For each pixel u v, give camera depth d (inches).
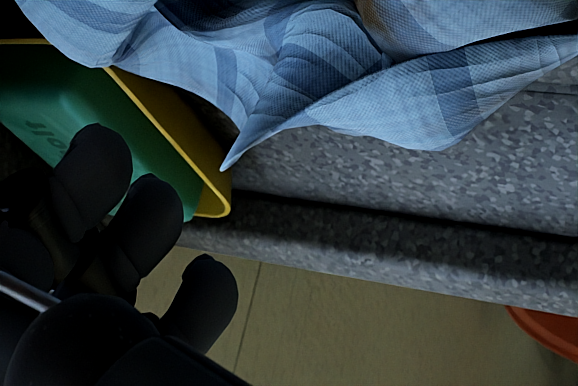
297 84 9.24
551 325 56.18
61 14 9.53
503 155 13.98
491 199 15.27
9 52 14.82
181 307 6.58
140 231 6.41
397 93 8.65
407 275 16.58
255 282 29.09
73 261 5.98
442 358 47.77
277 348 30.70
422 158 14.87
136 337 3.89
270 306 30.02
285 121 8.92
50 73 14.11
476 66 8.50
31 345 3.83
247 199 18.16
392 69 8.50
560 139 13.11
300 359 32.37
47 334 3.83
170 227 6.50
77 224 5.91
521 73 8.71
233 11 10.02
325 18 8.82
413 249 16.40
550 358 74.89
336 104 8.83
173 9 10.13
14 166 17.53
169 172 15.85
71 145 6.07
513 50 8.45
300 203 17.69
